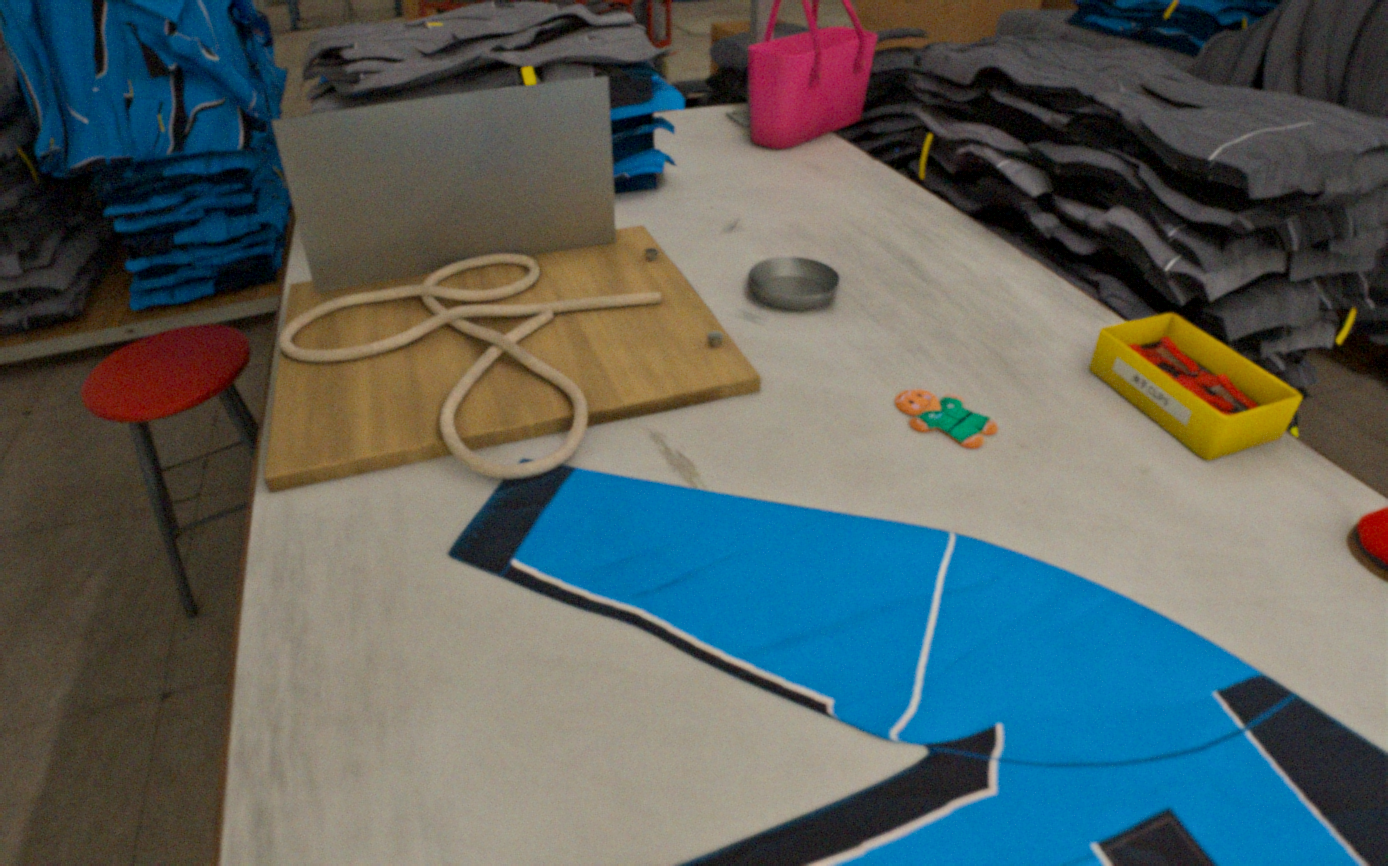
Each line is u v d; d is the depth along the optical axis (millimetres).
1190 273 1057
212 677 1370
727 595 595
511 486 693
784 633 567
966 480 699
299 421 752
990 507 671
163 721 1294
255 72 2060
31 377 2195
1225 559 613
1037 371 837
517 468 694
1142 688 516
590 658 556
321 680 539
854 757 491
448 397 759
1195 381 782
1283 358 1158
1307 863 418
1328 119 1052
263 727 507
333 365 831
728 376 801
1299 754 471
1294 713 496
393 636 570
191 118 1951
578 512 668
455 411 761
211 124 1975
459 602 597
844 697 523
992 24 4505
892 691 525
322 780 478
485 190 966
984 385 816
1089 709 505
